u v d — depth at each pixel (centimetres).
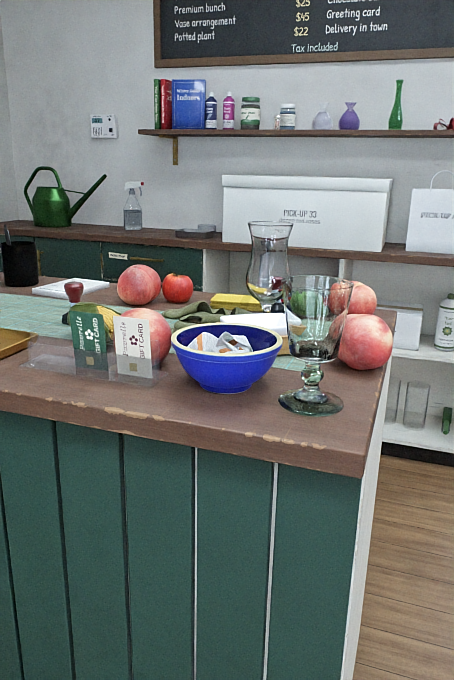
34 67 280.7
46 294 124.3
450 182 233.5
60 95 280.3
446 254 215.6
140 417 66.6
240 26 242.2
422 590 167.1
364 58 229.0
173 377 78.4
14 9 275.5
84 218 295.5
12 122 293.6
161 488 73.2
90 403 69.2
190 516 72.9
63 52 273.4
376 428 81.2
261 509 68.9
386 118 234.7
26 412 72.4
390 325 107.3
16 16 276.2
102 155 282.0
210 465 69.6
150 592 79.1
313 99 242.0
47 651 90.2
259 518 69.4
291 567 69.9
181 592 77.1
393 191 241.8
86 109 277.8
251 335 79.7
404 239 245.8
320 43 233.7
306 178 217.8
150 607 79.9
